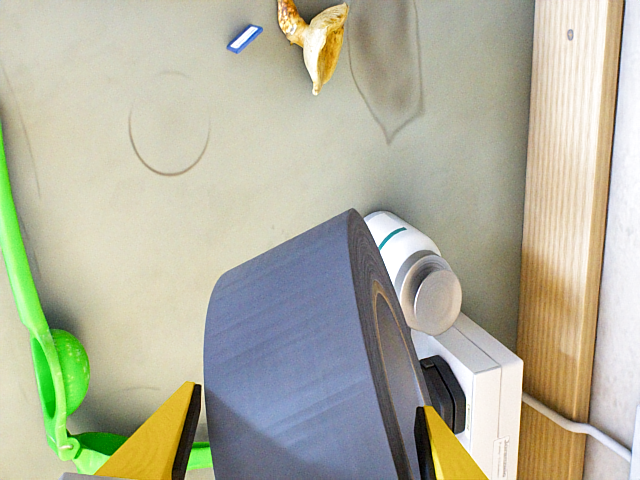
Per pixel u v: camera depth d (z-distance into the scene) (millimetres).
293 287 202
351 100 578
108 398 549
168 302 552
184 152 531
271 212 571
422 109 607
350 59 570
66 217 507
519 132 655
